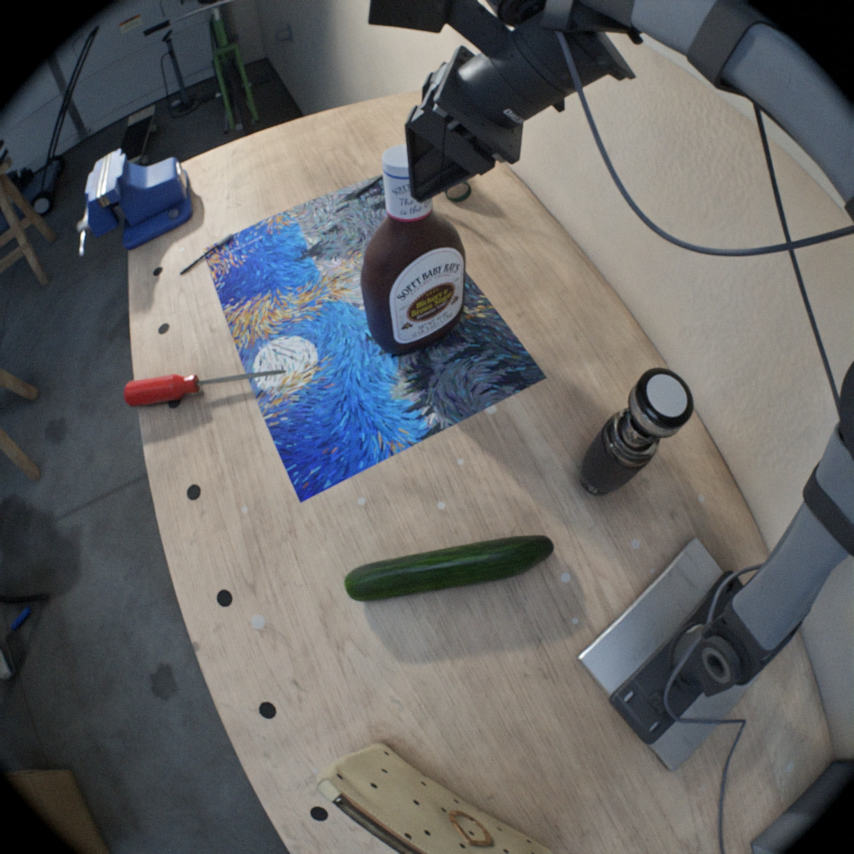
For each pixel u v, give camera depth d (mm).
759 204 321
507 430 525
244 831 1002
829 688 376
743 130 289
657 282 517
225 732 1131
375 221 646
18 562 1282
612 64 207
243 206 670
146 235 639
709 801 355
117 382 1561
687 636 397
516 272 610
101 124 2387
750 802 346
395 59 874
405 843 235
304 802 373
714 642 306
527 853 296
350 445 517
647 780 376
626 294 586
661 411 336
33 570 1276
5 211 1383
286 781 381
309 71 1673
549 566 469
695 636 380
